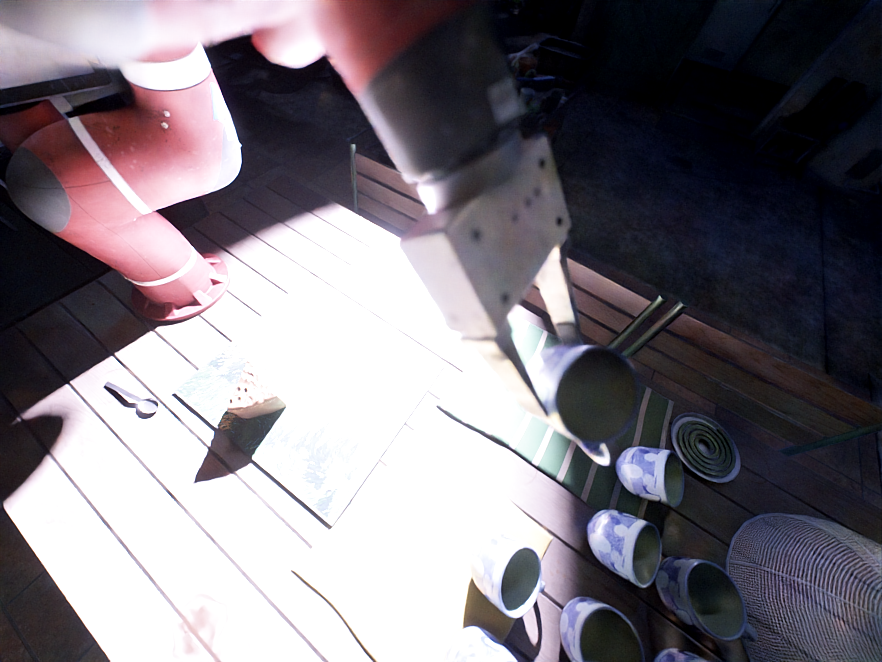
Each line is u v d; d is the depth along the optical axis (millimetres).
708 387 833
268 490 538
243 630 444
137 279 628
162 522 503
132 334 674
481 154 178
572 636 411
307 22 142
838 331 1789
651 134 2913
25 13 81
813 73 2551
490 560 435
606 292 817
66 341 655
